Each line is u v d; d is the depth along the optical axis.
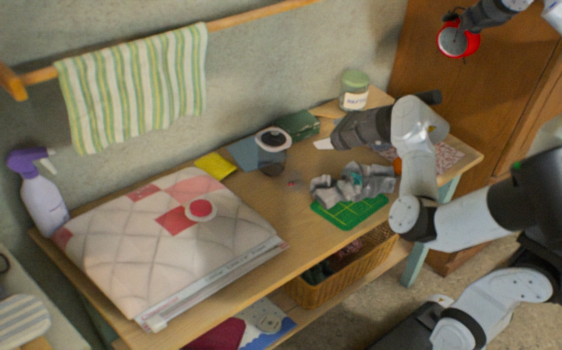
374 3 1.577
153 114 1.063
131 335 1.113
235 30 1.290
